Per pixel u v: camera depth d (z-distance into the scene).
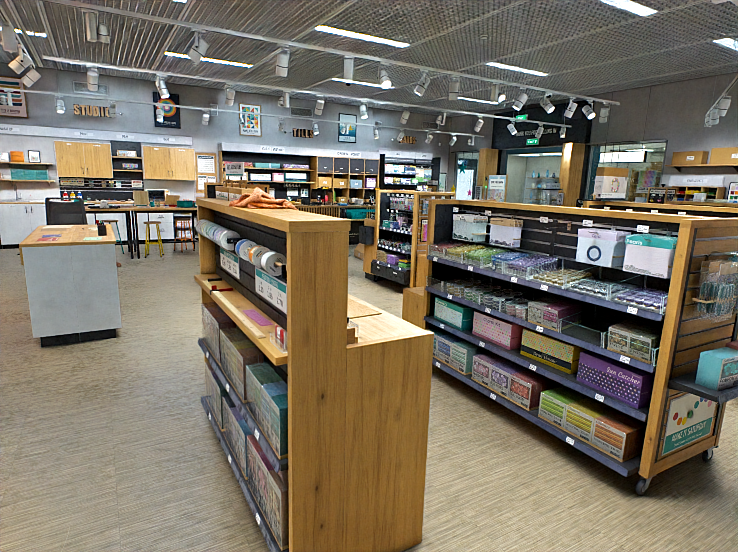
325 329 1.507
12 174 9.089
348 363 1.578
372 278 7.039
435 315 3.685
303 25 6.266
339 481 1.656
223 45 7.296
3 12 3.908
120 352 3.908
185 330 4.513
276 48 7.382
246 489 1.995
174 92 10.395
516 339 3.040
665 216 2.322
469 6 5.428
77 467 2.365
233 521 2.024
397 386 1.708
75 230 4.763
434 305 3.761
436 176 14.083
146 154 10.057
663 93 9.020
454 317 3.457
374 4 5.451
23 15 6.161
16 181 9.271
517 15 5.706
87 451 2.503
